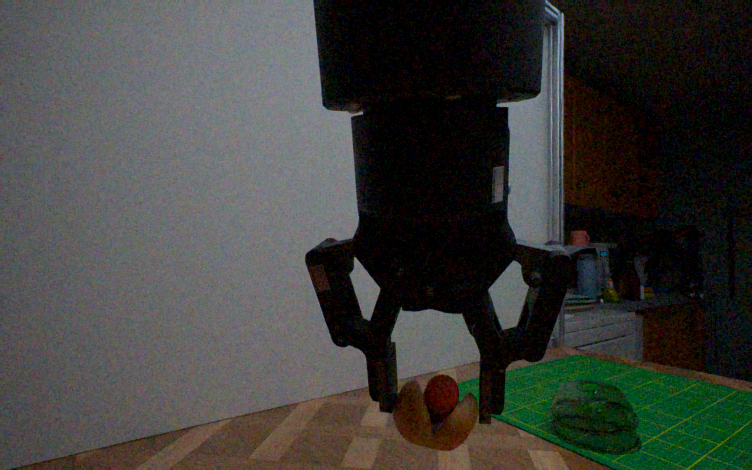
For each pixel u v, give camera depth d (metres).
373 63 0.140
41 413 0.402
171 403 0.474
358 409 0.557
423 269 0.198
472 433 0.486
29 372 0.397
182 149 0.489
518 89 0.147
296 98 0.587
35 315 0.401
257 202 0.547
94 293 0.431
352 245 0.206
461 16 0.131
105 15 0.444
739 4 1.776
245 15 0.542
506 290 0.899
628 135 2.574
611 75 2.453
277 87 0.569
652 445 0.458
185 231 0.489
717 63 2.296
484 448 0.448
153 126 0.470
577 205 2.178
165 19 0.481
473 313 0.195
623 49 2.152
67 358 0.415
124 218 0.450
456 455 0.430
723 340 2.973
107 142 0.442
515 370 0.761
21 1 0.401
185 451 0.428
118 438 0.441
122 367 0.445
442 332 0.767
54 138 0.413
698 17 1.871
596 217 2.749
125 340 0.447
